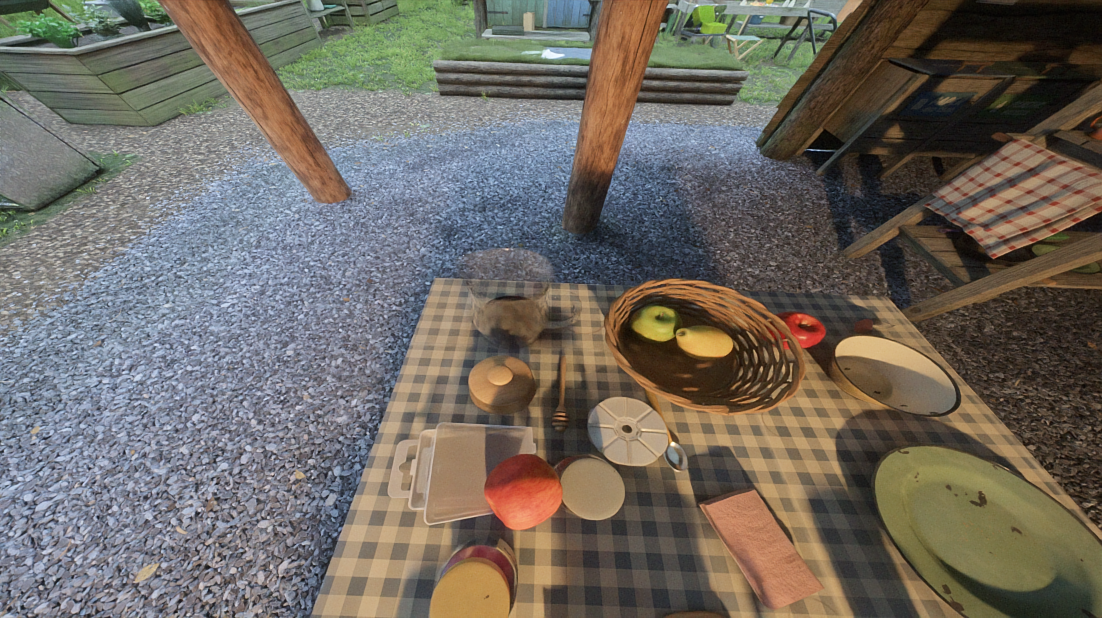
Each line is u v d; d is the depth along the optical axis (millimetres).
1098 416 1160
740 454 414
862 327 534
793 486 390
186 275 1543
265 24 3627
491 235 1789
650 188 2167
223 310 1409
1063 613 312
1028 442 1093
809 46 5284
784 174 2332
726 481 393
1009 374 1268
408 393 460
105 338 1311
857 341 487
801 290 1565
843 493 387
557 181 2215
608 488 301
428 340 520
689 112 3135
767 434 431
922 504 376
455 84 3235
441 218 1889
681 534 357
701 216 1970
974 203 1137
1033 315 1474
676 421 441
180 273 1548
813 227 1897
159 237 1731
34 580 814
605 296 592
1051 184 977
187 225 1795
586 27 5409
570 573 333
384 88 3424
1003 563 341
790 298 598
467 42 3458
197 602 797
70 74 2326
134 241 1695
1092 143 962
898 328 556
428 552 342
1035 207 999
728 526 345
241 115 2866
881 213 2016
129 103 2501
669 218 1946
